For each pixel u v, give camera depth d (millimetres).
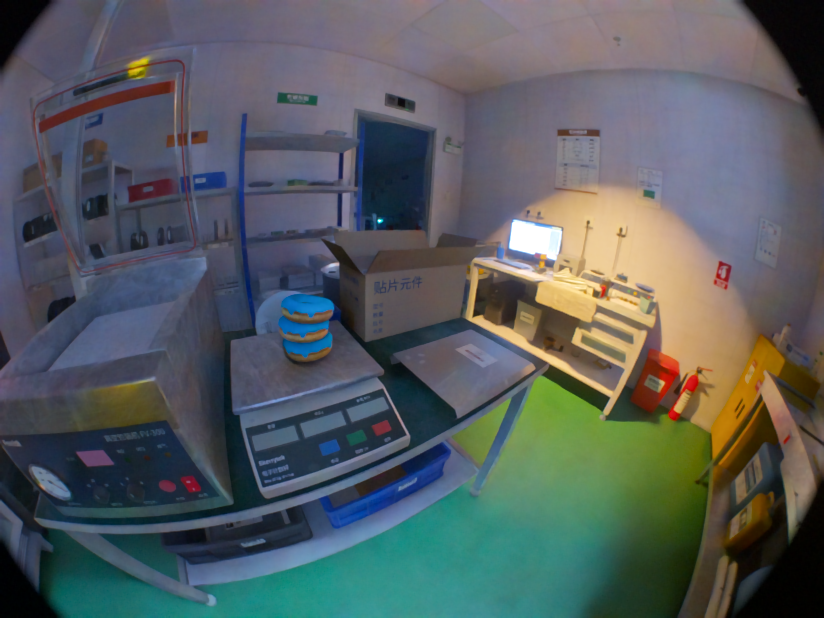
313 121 1780
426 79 2117
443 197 2803
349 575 569
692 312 1045
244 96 1382
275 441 311
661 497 604
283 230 2012
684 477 628
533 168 2044
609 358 1230
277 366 417
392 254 613
